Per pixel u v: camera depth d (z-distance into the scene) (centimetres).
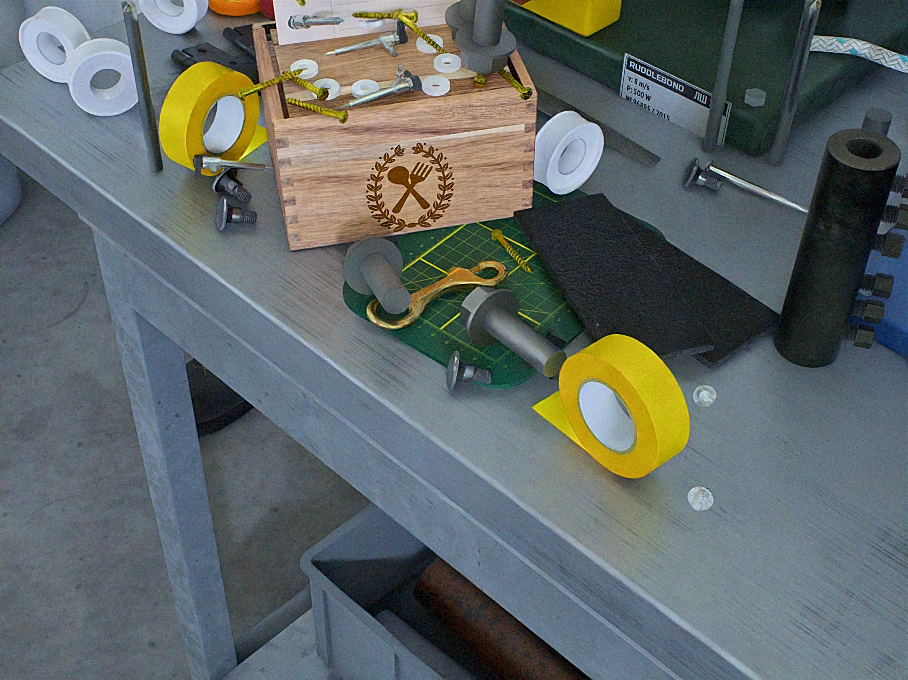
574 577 61.6
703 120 85.1
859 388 68.3
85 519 174.0
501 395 67.3
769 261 76.2
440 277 74.0
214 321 81.1
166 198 79.5
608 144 84.4
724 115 83.6
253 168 78.9
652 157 83.3
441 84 71.5
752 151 83.5
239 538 172.1
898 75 92.4
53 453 182.7
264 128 85.5
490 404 66.8
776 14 92.6
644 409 58.8
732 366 69.4
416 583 141.7
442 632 142.4
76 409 189.3
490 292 67.7
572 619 71.9
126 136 84.5
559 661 133.6
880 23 92.0
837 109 88.9
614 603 60.2
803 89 85.1
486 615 137.0
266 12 94.3
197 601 127.2
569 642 73.4
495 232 76.2
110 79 89.7
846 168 60.6
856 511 62.0
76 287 209.8
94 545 170.7
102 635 160.3
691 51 88.4
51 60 88.7
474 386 67.8
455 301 72.4
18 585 165.7
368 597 143.1
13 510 174.8
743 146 83.8
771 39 89.9
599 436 63.1
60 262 214.5
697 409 66.9
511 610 76.6
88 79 83.8
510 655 133.9
